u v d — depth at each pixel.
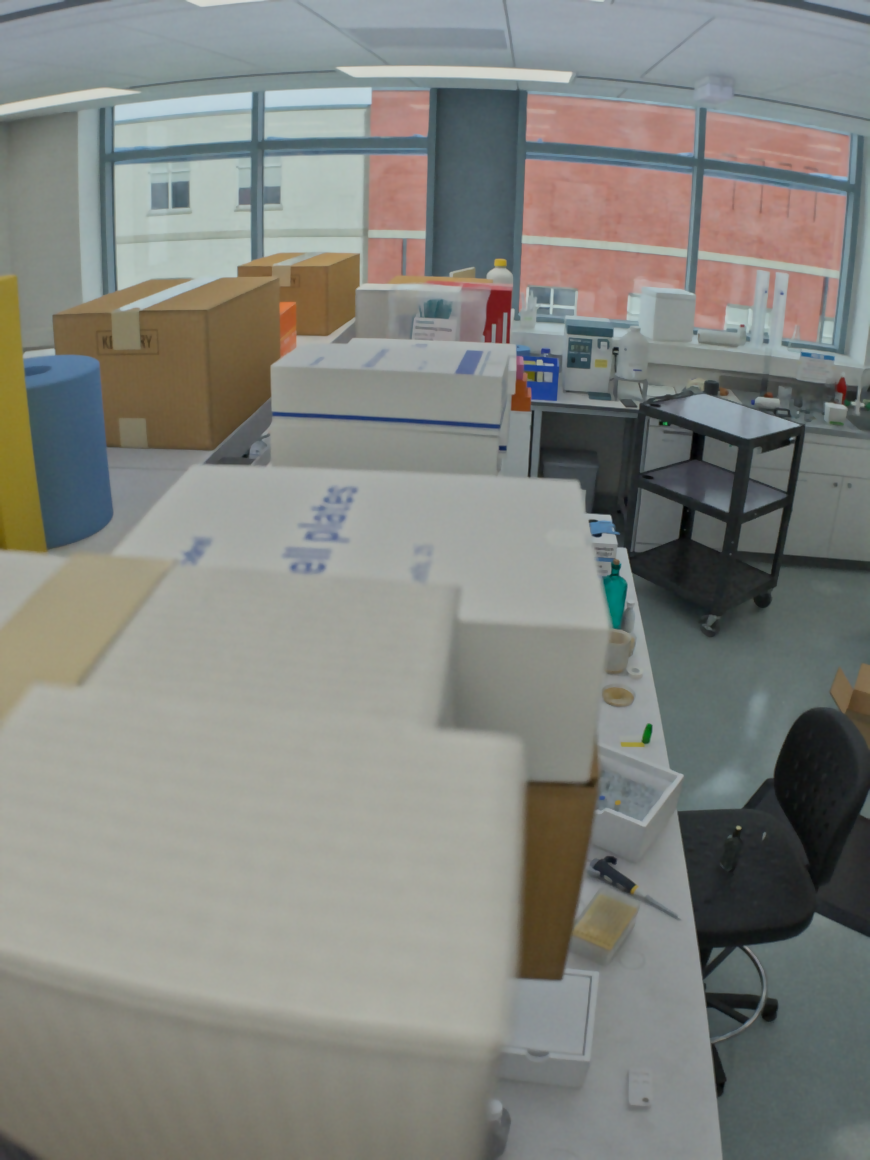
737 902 1.912
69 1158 0.175
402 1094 0.137
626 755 1.877
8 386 0.736
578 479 5.139
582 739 0.399
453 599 0.334
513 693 0.391
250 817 0.177
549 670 0.384
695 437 4.756
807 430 4.756
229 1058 0.138
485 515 0.480
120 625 0.304
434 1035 0.131
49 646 0.289
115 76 3.499
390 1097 0.138
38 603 0.316
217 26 2.476
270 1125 0.148
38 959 0.137
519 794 0.189
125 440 1.335
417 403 0.918
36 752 0.191
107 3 1.907
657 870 1.695
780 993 2.365
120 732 0.200
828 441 4.779
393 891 0.161
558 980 0.479
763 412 4.357
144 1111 0.153
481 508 0.489
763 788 3.274
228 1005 0.134
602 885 1.661
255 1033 0.134
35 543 0.818
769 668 4.105
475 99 5.182
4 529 0.755
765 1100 2.011
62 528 0.998
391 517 0.474
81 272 5.508
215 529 0.455
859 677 3.627
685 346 5.302
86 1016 0.139
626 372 4.887
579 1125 1.164
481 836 0.176
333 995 0.137
